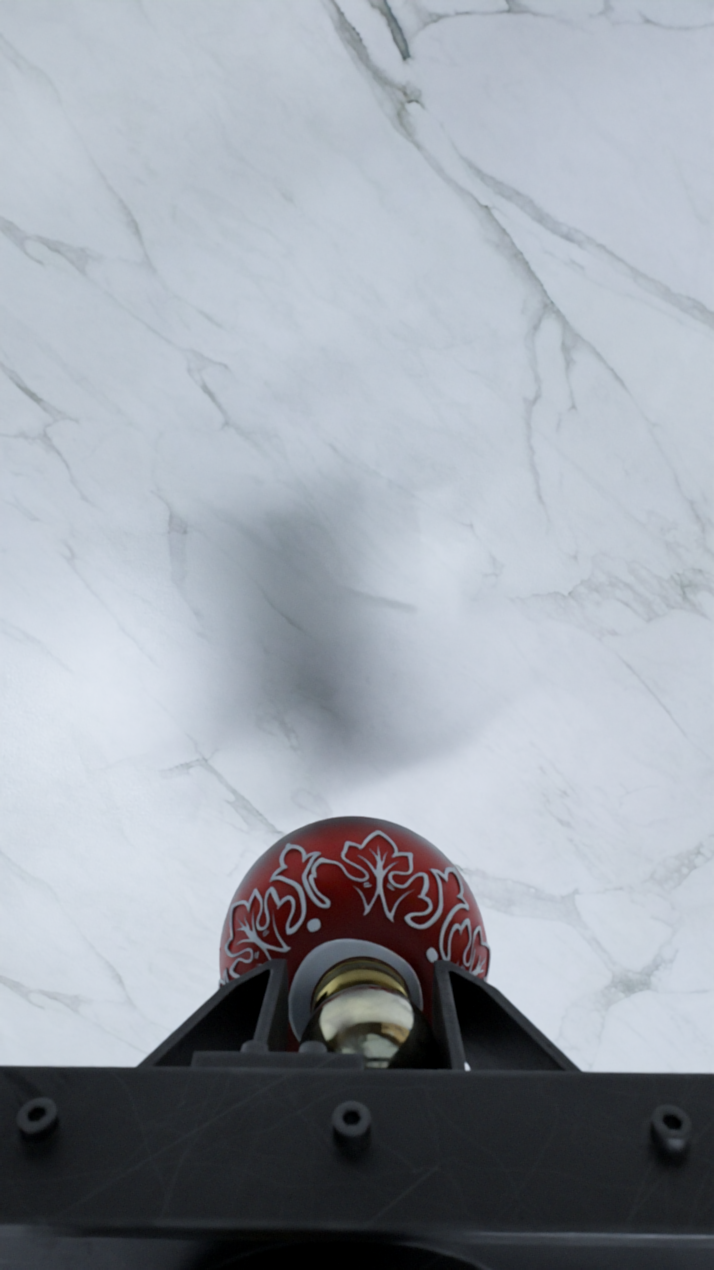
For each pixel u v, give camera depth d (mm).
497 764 329
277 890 203
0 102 264
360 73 270
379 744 323
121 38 263
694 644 324
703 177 285
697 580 318
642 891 347
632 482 307
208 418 291
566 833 338
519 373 295
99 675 308
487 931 345
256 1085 116
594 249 288
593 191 284
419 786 328
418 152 277
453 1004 165
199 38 264
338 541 304
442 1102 114
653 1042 364
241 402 290
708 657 325
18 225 272
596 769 332
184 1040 163
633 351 297
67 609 302
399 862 205
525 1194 103
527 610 315
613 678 324
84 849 323
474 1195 103
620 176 283
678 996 360
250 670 312
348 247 282
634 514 310
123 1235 101
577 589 315
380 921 195
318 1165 106
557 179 282
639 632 321
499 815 334
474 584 311
